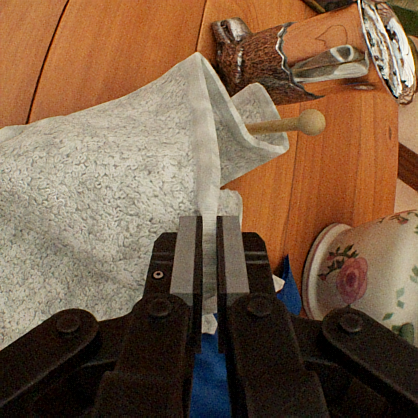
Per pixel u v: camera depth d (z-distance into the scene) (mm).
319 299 319
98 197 119
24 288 164
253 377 55
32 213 123
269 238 298
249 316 72
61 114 188
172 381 53
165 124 146
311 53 179
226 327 80
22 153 122
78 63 190
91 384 69
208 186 114
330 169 349
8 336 153
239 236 100
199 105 140
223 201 228
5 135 156
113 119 149
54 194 119
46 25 173
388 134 439
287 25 202
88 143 124
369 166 403
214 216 109
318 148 334
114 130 136
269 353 63
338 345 64
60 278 176
